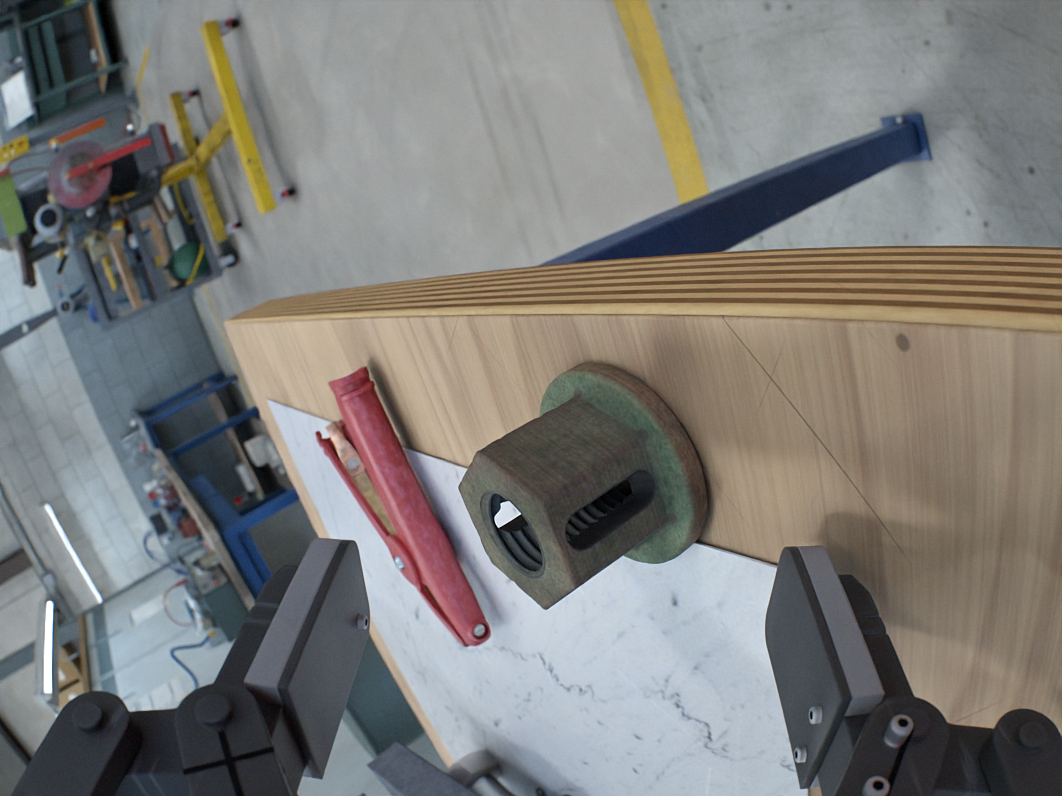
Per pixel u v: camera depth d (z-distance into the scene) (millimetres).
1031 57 625
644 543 153
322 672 100
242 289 4066
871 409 99
